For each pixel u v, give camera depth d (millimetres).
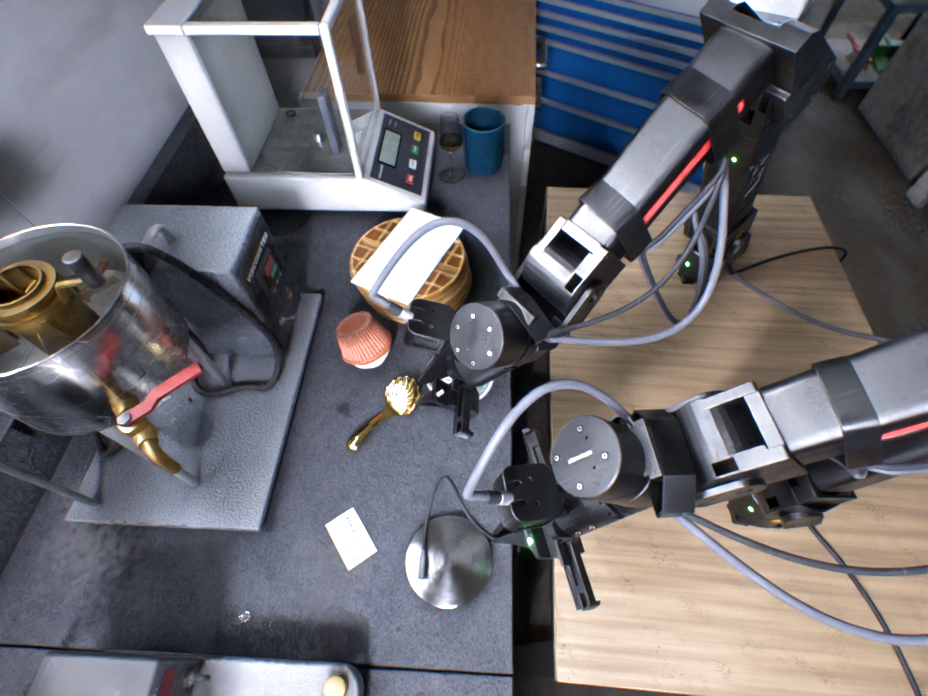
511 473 390
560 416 632
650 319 714
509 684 492
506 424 335
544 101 2221
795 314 708
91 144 701
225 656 474
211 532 579
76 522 575
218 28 605
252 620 528
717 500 363
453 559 548
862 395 299
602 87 2038
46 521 590
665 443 358
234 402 651
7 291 396
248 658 472
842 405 303
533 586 1315
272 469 599
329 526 579
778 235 802
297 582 547
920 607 505
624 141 2157
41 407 386
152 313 426
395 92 1232
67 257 347
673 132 389
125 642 519
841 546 539
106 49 723
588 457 353
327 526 579
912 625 497
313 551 565
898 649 481
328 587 544
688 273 737
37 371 356
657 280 754
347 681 458
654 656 487
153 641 519
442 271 704
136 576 554
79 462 630
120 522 569
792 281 748
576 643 494
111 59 733
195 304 592
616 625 502
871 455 311
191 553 567
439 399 522
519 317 429
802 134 2387
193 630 524
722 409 351
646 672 479
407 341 482
